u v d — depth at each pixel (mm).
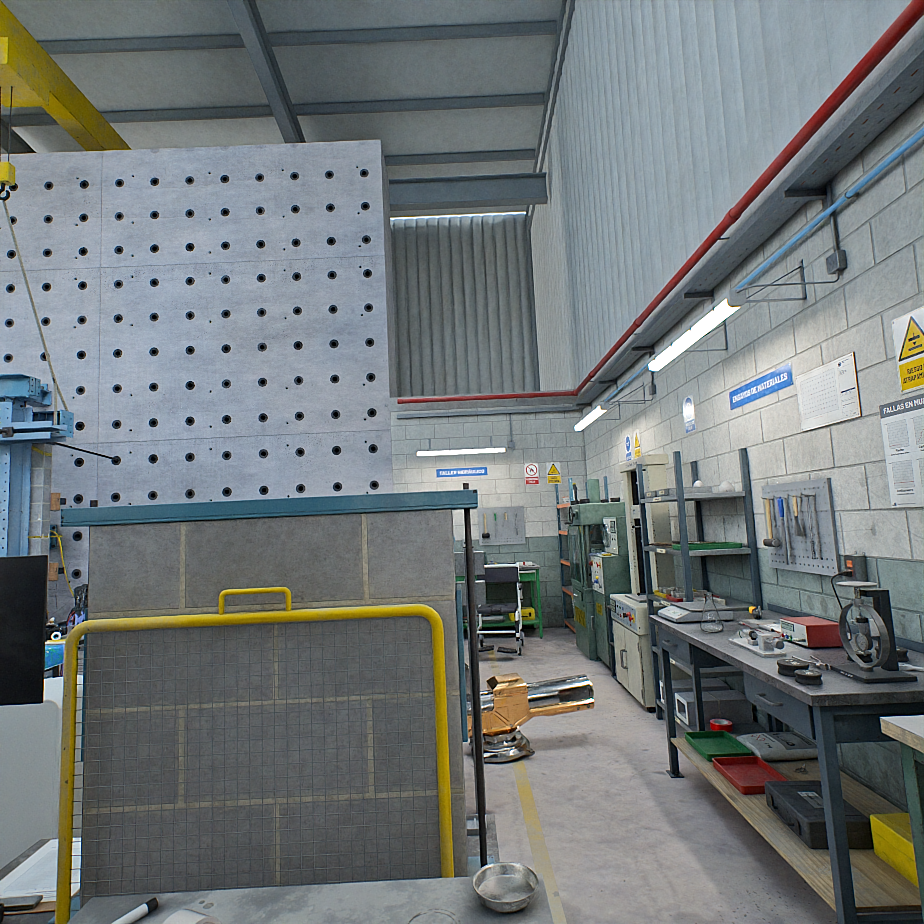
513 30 8602
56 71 8015
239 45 8599
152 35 8575
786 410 3101
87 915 993
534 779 3236
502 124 10533
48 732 2071
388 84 9580
